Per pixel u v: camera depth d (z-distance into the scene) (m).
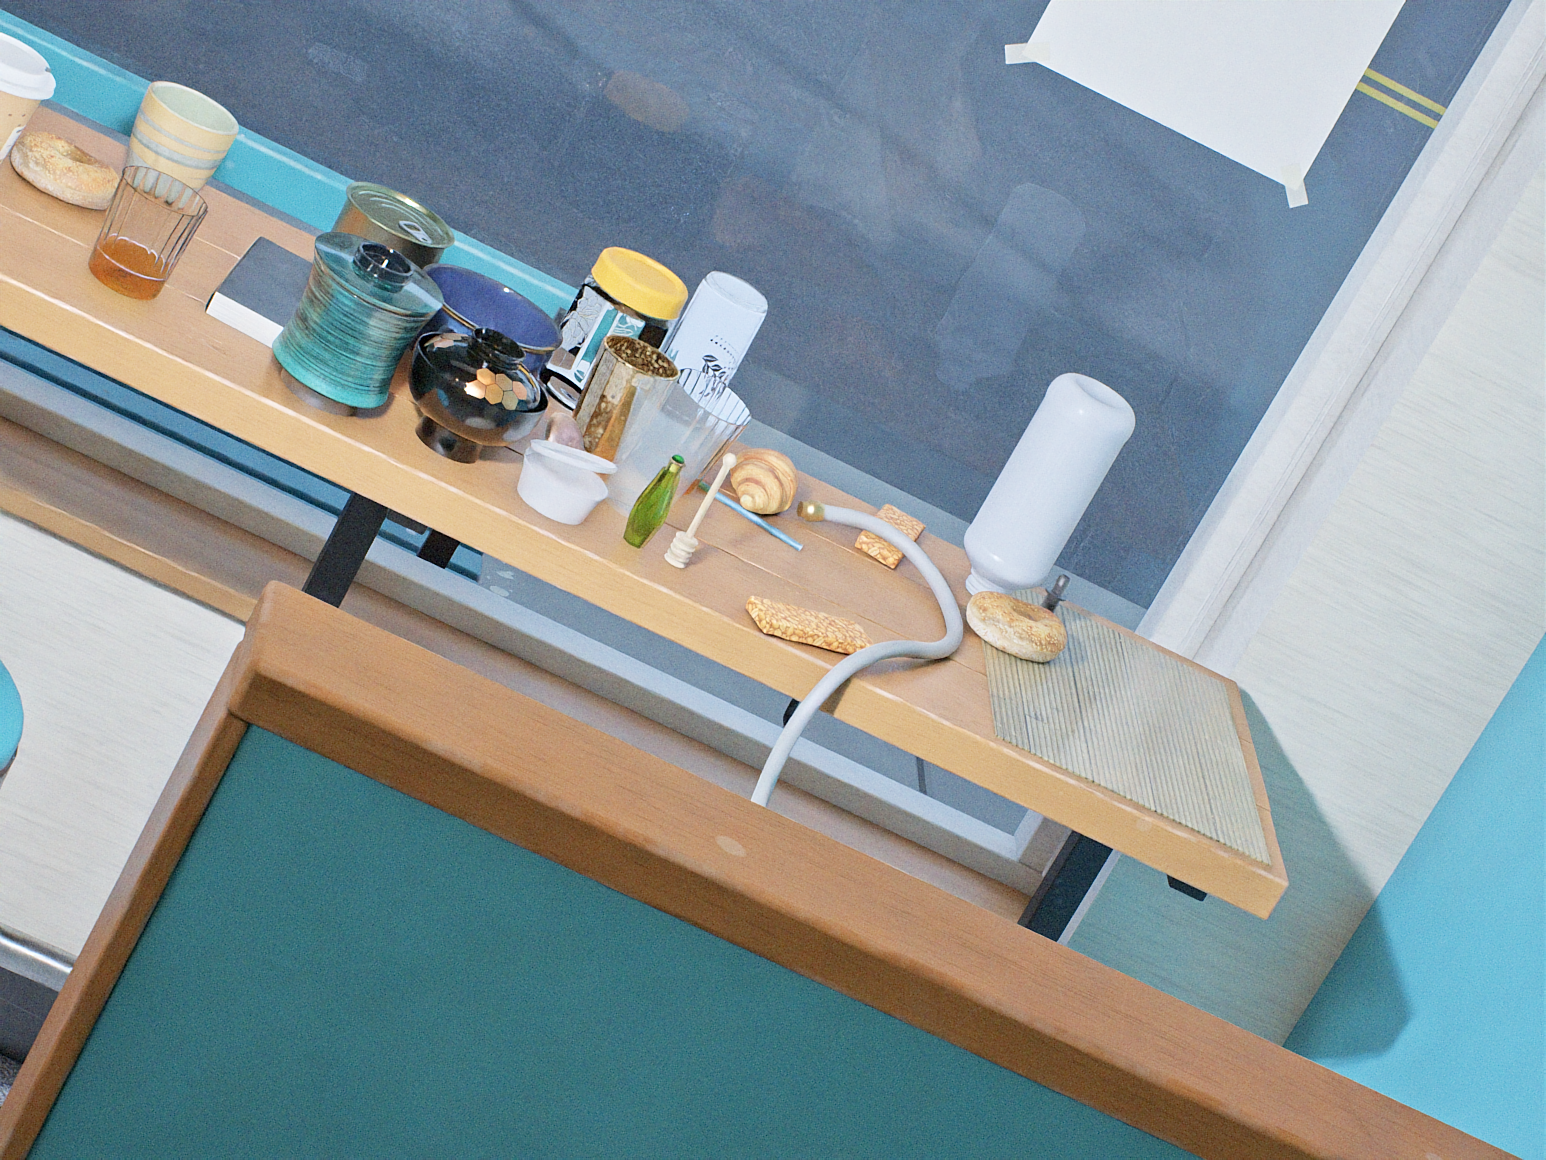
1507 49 4.112
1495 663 4.227
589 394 3.843
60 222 3.732
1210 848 3.799
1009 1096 1.845
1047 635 3.949
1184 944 4.343
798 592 3.836
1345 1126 1.884
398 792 1.784
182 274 3.767
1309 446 4.269
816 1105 1.845
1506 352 4.099
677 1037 1.831
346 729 1.765
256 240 3.868
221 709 1.774
